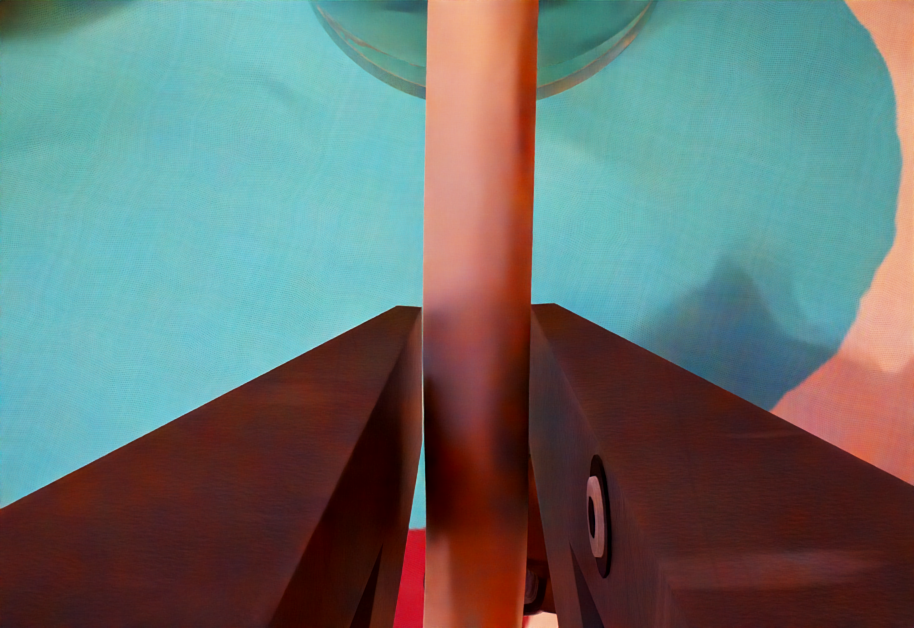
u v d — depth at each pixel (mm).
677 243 319
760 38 327
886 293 316
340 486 112
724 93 325
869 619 92
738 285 317
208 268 320
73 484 109
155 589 96
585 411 121
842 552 100
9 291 320
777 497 107
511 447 136
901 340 314
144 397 315
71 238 322
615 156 323
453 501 138
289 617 99
